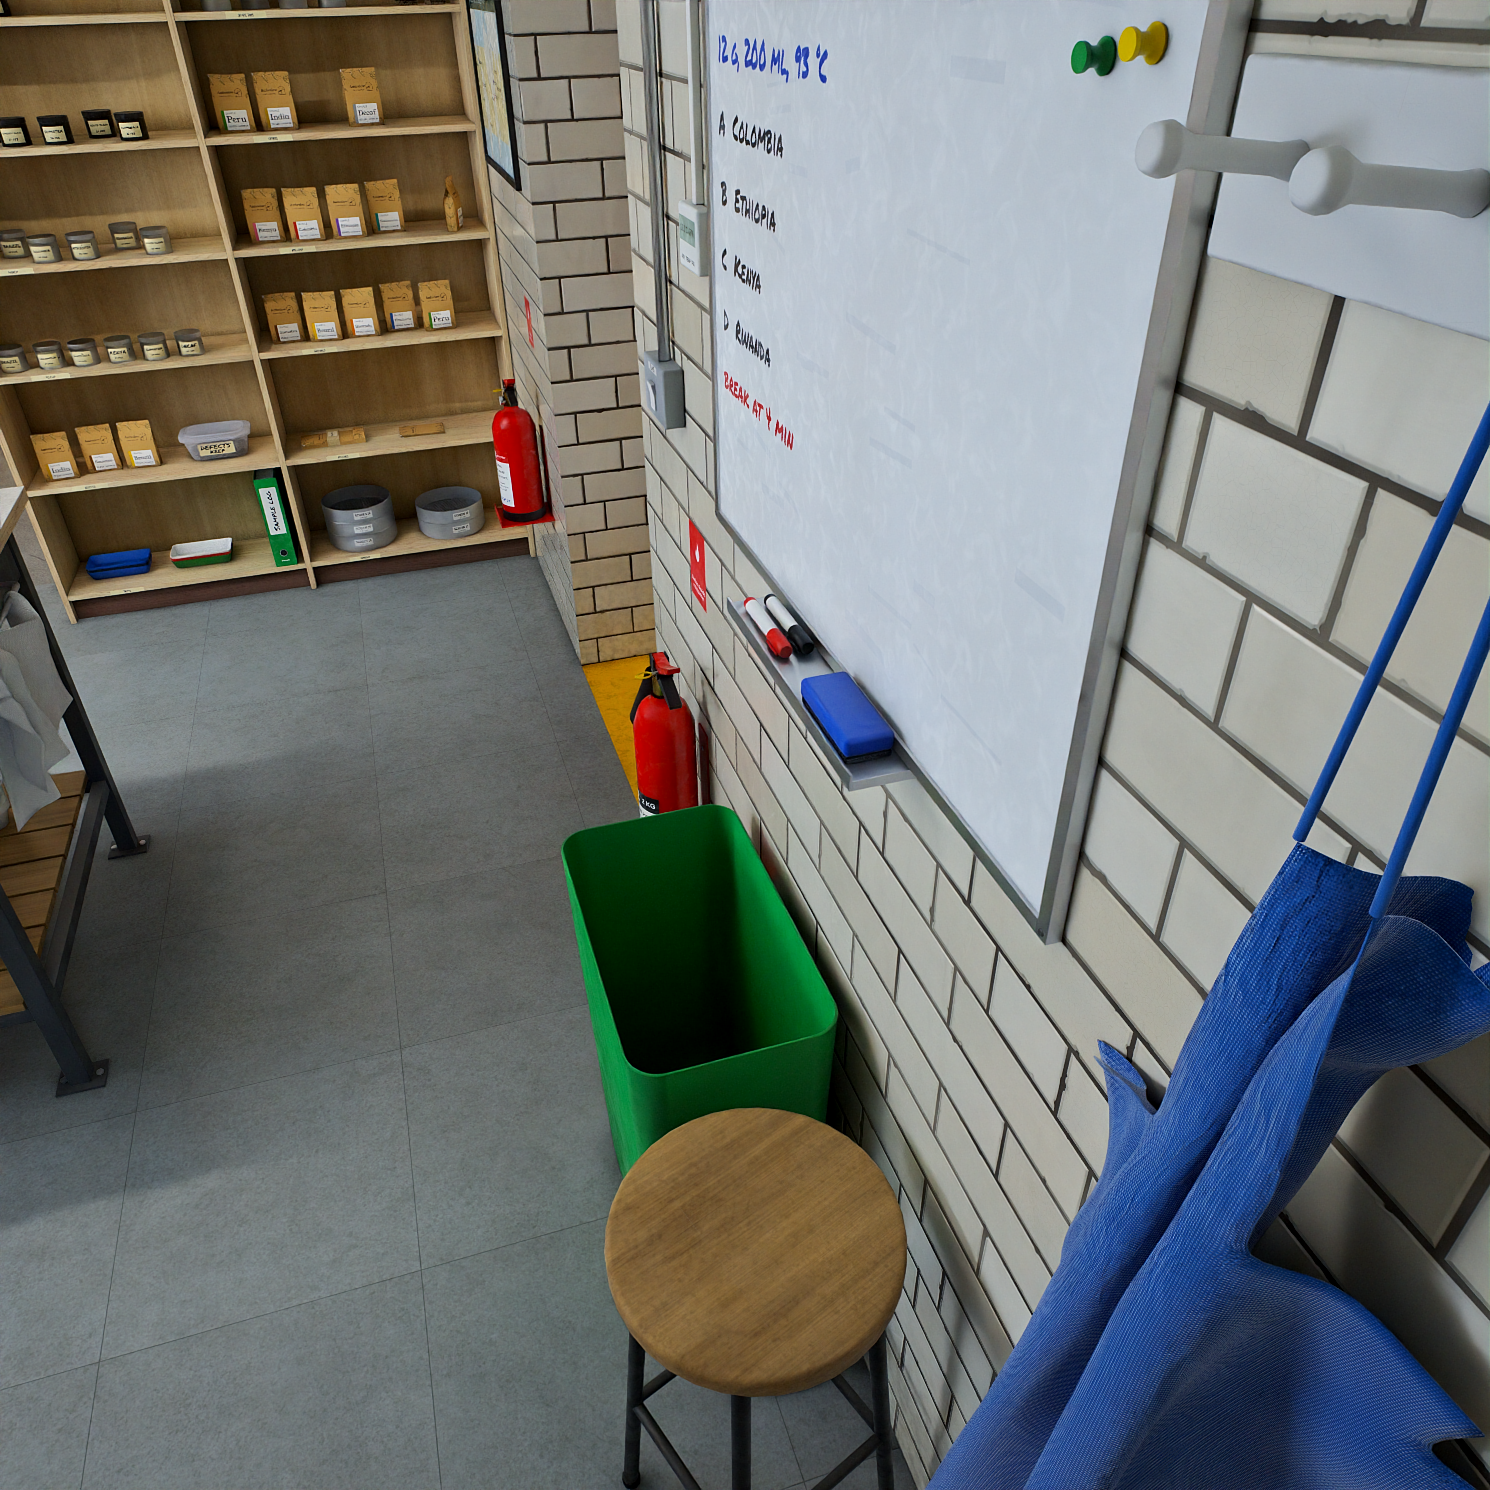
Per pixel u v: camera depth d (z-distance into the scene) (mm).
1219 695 668
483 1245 1937
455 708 3358
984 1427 823
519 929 2576
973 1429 837
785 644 1280
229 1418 1712
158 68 3337
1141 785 762
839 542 1182
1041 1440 811
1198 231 604
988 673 917
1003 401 817
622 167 2811
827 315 1100
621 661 3566
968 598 926
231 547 3998
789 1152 1313
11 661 2047
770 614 1379
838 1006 1541
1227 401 617
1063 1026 931
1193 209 597
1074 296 712
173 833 2892
